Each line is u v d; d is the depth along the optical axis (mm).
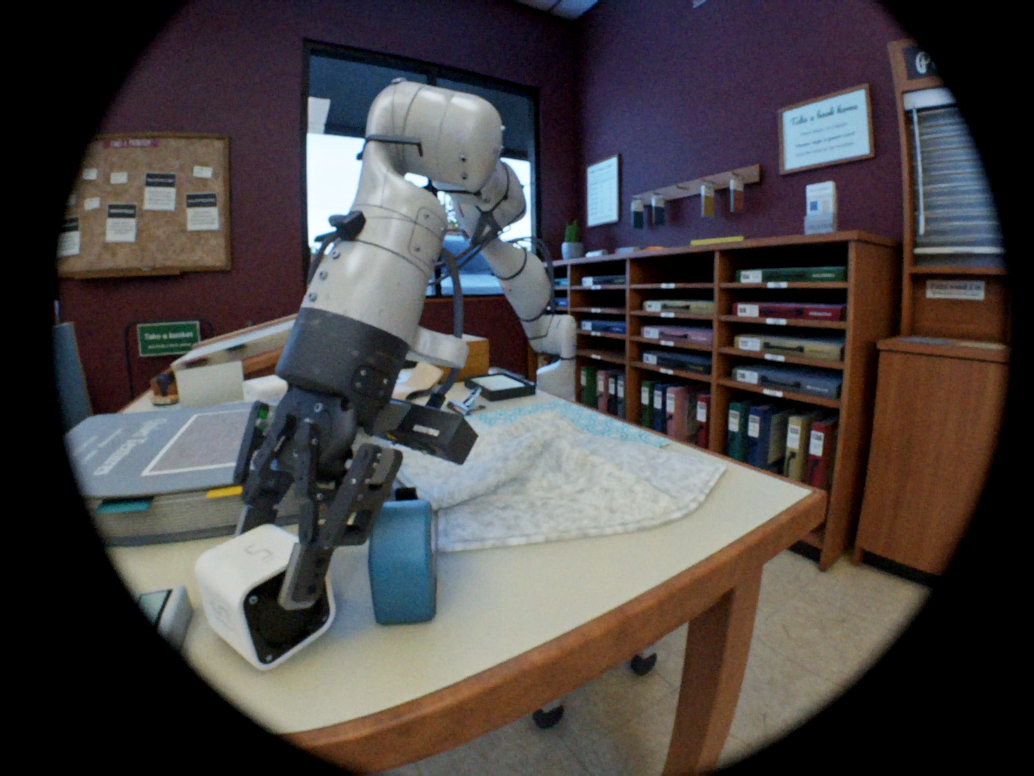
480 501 402
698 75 2100
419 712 186
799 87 1660
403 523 261
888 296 1360
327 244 265
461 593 279
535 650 229
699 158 2153
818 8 1520
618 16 2556
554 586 286
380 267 257
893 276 1380
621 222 2698
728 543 327
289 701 182
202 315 1966
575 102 3018
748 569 327
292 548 219
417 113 291
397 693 197
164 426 471
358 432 240
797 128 1683
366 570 302
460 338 341
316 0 2085
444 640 236
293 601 212
